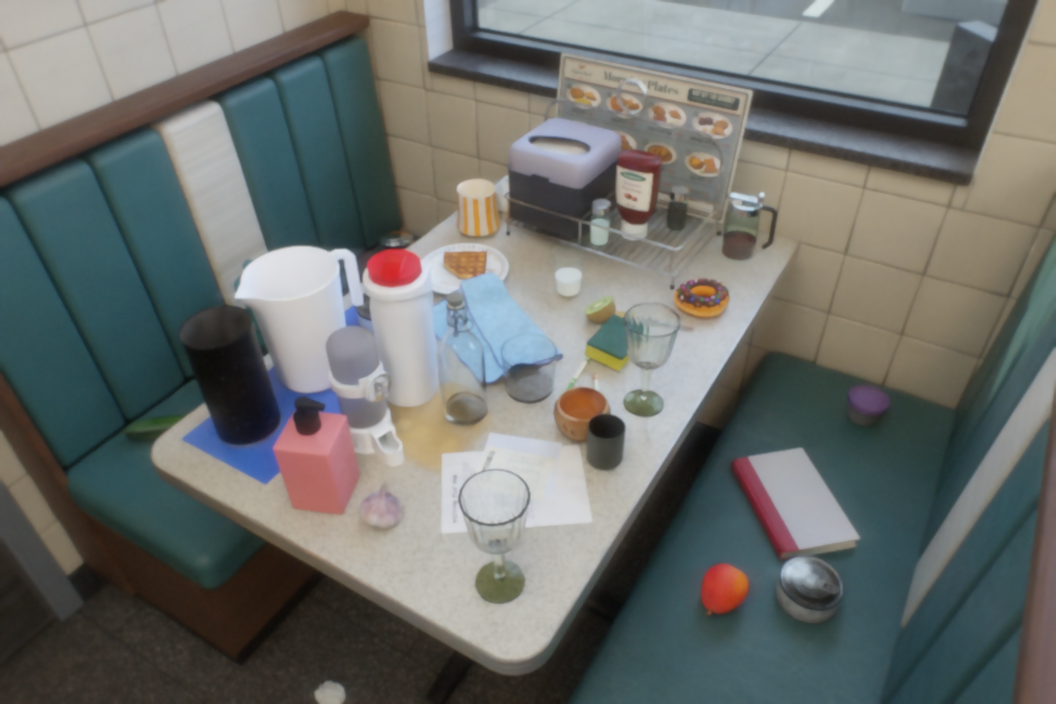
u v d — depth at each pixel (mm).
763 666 1229
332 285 1205
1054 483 747
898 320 1673
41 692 1699
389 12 1919
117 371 1602
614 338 1349
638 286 1527
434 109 2017
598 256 1612
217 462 1192
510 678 1701
